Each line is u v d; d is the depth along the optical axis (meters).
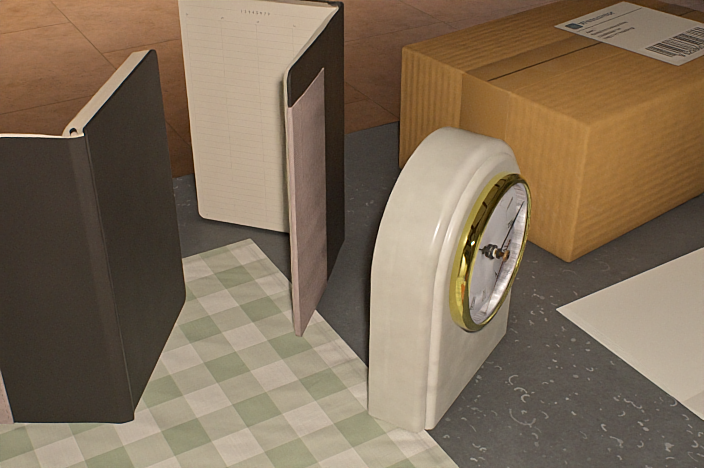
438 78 0.704
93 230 0.453
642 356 0.561
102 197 0.460
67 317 0.481
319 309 0.614
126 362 0.510
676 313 0.597
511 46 0.726
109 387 0.506
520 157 0.661
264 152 0.663
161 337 0.571
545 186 0.651
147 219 0.531
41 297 0.474
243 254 0.670
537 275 0.648
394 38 3.289
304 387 0.547
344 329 0.596
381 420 0.523
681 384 0.544
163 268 0.567
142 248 0.525
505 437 0.512
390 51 3.179
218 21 0.622
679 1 3.639
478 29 0.759
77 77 2.986
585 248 0.664
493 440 0.511
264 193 0.681
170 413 0.528
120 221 0.487
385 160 0.798
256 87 0.638
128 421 0.521
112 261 0.479
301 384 0.549
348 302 0.621
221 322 0.601
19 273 0.465
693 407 0.529
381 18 3.474
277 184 0.673
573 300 0.622
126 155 0.490
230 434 0.514
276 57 0.621
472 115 0.686
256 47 0.622
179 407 0.533
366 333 0.592
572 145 0.617
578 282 0.640
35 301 0.475
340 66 0.606
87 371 0.500
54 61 3.106
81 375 0.502
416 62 0.718
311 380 0.552
